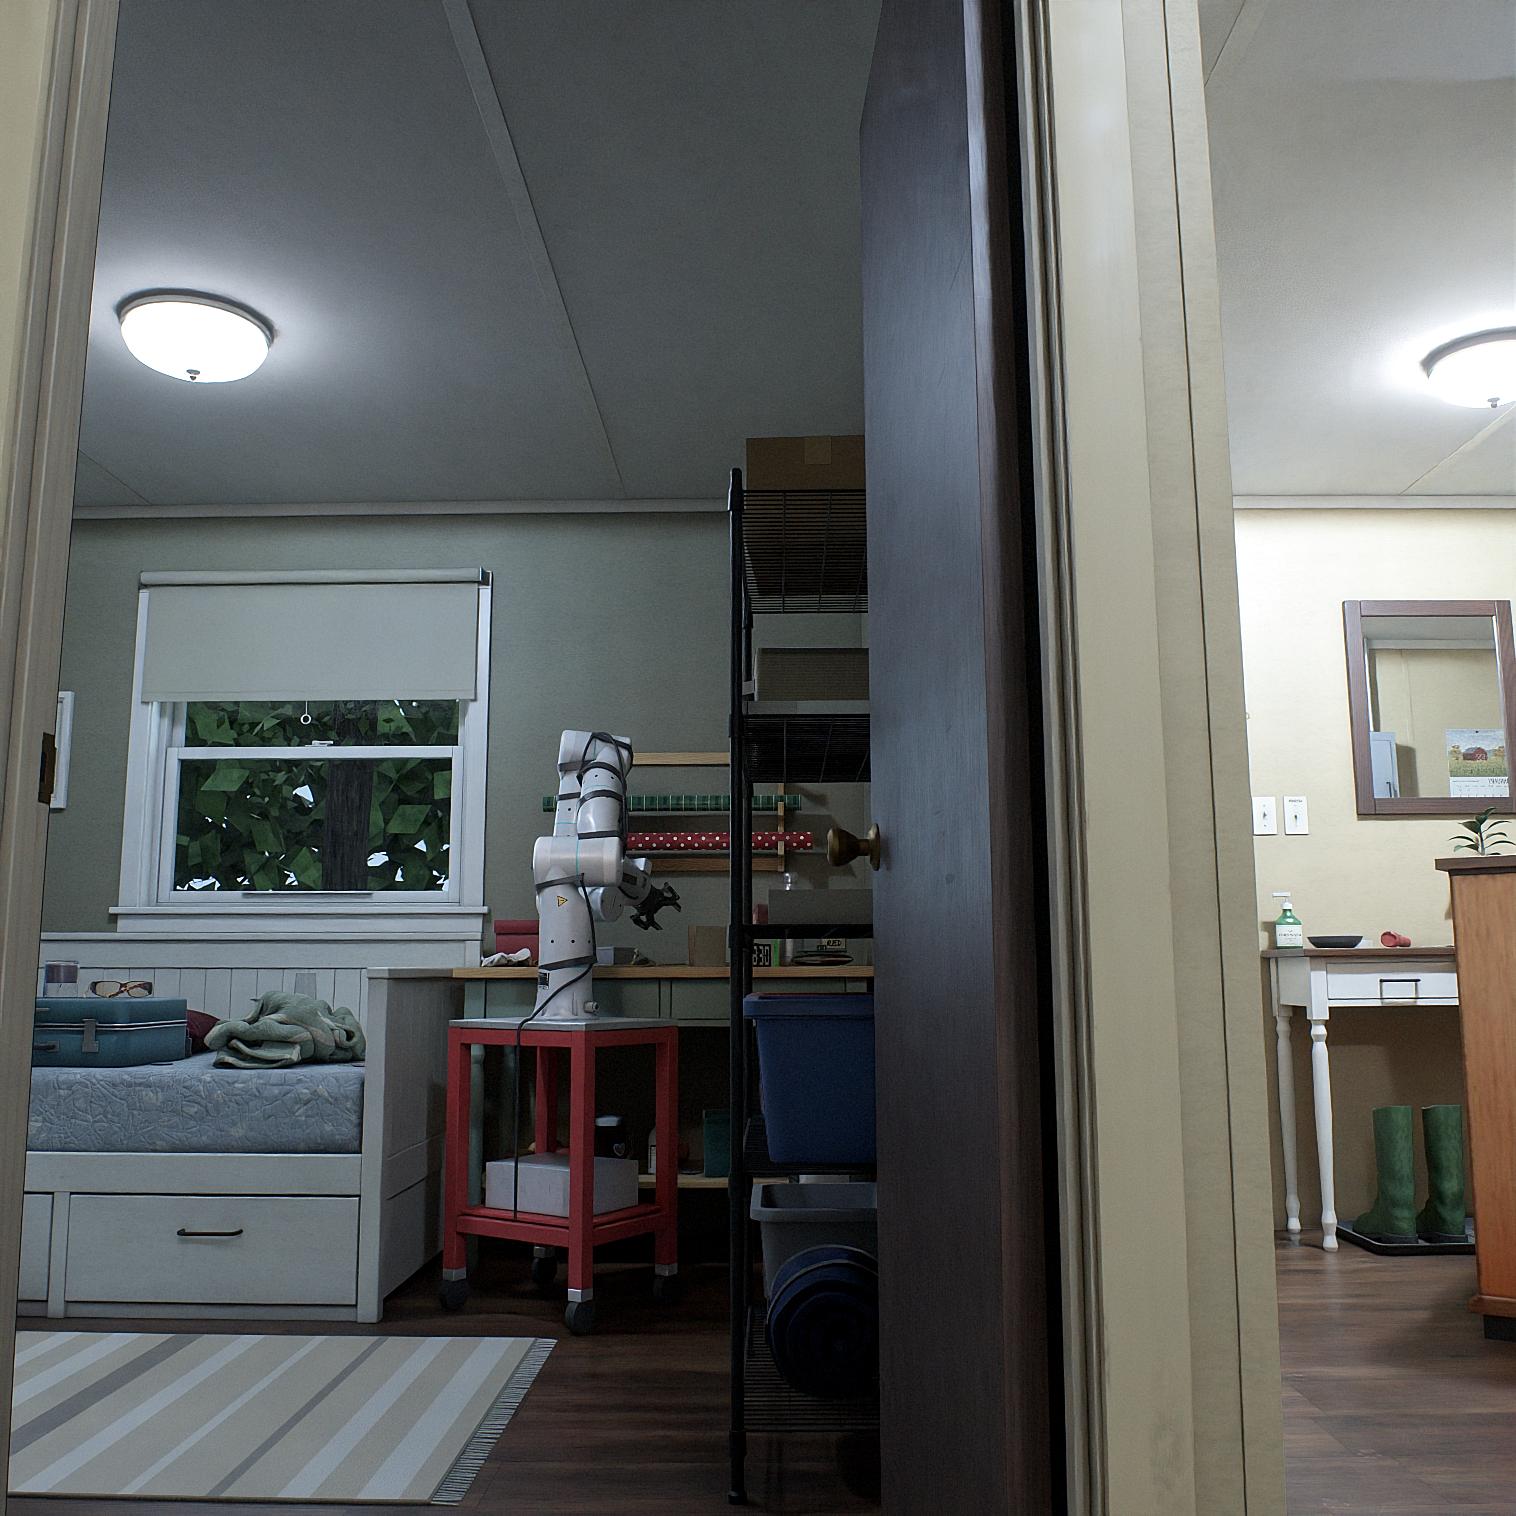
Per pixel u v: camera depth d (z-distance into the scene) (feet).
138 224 8.838
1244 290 9.798
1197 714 3.403
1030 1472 3.456
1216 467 3.488
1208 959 3.310
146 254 9.216
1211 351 3.537
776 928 7.267
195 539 14.180
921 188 4.901
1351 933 13.415
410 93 7.541
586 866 10.520
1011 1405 3.480
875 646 6.241
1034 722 4.551
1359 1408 7.658
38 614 3.583
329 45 7.130
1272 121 7.809
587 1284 9.486
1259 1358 3.154
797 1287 6.794
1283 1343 9.034
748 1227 8.954
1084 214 3.565
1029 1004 3.640
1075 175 3.584
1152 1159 3.192
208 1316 9.771
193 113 7.685
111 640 14.024
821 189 8.523
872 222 6.366
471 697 13.782
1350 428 12.321
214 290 9.726
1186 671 3.420
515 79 7.432
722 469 13.336
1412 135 7.925
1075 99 3.618
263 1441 7.155
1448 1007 13.293
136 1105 10.056
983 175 4.008
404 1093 10.652
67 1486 6.475
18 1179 3.522
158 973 13.245
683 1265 11.642
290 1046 10.541
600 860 10.522
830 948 13.455
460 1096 10.286
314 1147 10.004
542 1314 9.969
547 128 7.878
